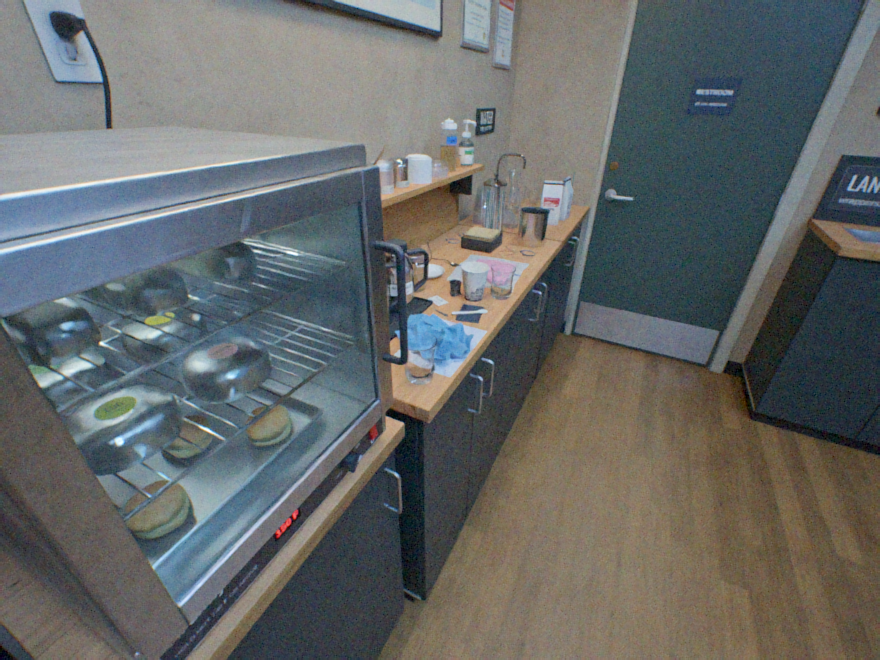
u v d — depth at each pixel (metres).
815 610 1.360
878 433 1.875
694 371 2.539
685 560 1.497
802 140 1.900
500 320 1.185
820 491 1.778
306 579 0.699
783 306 2.066
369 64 1.213
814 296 1.767
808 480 1.828
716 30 1.865
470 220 2.103
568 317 2.833
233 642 0.533
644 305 2.565
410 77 1.413
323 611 0.782
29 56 0.580
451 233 1.901
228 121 0.866
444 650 1.236
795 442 2.031
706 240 2.255
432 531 1.148
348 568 0.835
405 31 1.328
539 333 2.012
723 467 1.881
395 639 1.258
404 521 1.104
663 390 2.366
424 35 1.429
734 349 2.441
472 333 1.114
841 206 1.919
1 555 0.601
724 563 1.491
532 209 1.783
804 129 1.881
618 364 2.585
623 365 2.576
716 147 2.054
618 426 2.097
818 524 1.639
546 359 2.613
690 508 1.688
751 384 2.218
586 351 2.707
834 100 1.786
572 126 2.299
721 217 2.176
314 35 1.011
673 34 1.937
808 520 1.653
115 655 0.499
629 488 1.766
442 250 1.693
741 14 1.807
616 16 2.000
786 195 2.003
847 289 1.690
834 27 1.702
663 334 2.592
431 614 1.320
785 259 2.131
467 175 1.681
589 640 1.269
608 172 2.323
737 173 2.063
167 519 0.512
